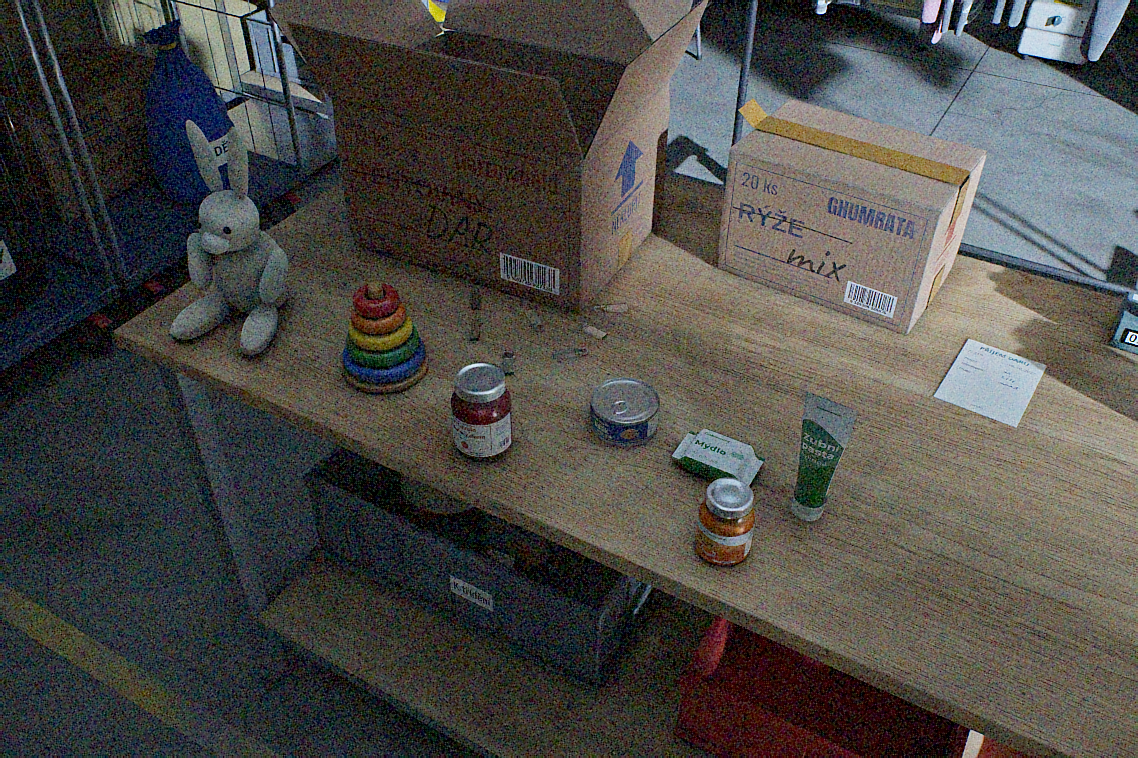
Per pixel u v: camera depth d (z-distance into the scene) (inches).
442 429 49.44
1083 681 38.58
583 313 56.85
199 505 91.39
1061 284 59.11
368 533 70.48
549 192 52.58
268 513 90.66
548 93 46.43
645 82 52.46
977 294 58.32
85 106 111.42
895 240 52.50
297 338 55.05
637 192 58.91
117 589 84.09
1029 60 169.50
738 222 57.57
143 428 99.28
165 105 110.61
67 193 112.91
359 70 51.76
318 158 137.35
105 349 107.12
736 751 62.05
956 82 162.62
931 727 64.34
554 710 65.86
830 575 42.51
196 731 74.07
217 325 55.95
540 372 52.83
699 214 65.18
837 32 179.00
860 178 52.74
